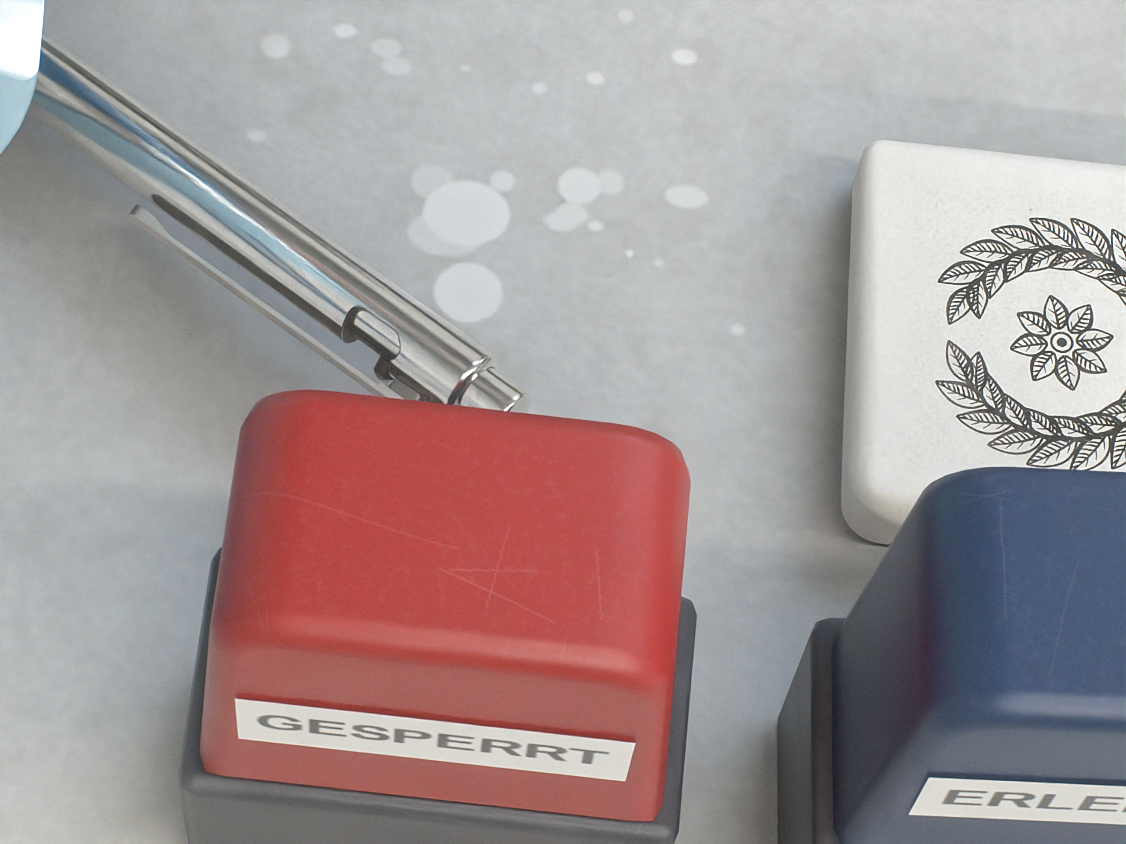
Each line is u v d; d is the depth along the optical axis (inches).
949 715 11.55
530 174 15.64
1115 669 11.51
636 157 15.72
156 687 14.46
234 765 12.75
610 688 11.50
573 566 11.53
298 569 11.46
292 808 13.07
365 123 15.70
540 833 13.07
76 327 15.16
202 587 14.67
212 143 15.60
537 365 15.23
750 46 16.01
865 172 15.26
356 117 15.71
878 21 16.12
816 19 16.10
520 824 13.04
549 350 15.27
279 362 15.15
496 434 11.72
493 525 11.58
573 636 11.42
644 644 11.49
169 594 14.65
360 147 15.64
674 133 15.78
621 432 11.78
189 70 15.75
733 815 14.40
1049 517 11.73
